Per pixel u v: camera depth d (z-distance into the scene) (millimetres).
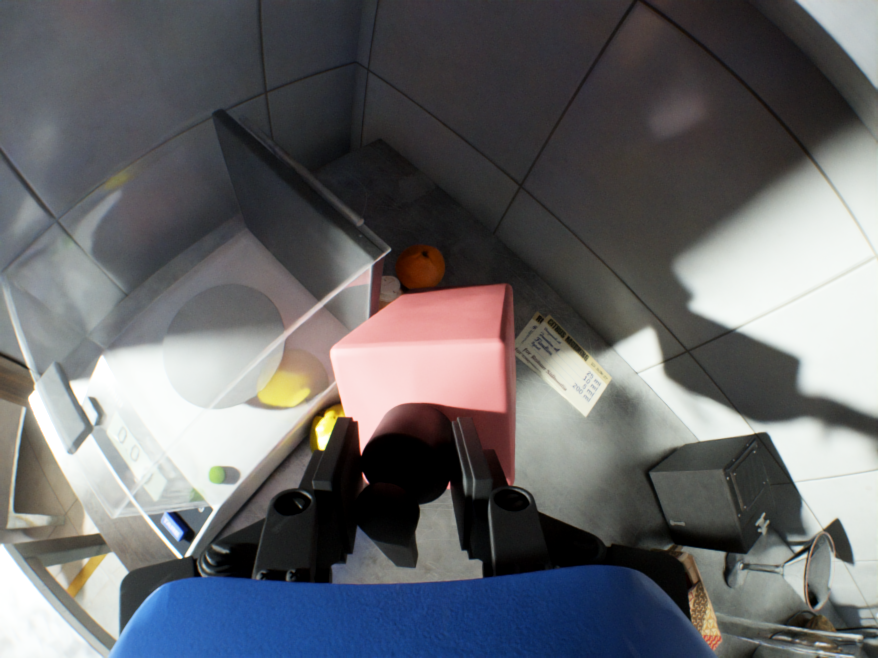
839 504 378
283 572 55
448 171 468
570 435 435
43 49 84
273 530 65
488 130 381
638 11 202
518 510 85
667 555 77
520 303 475
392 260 431
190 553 223
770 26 150
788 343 315
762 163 229
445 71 350
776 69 171
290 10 262
